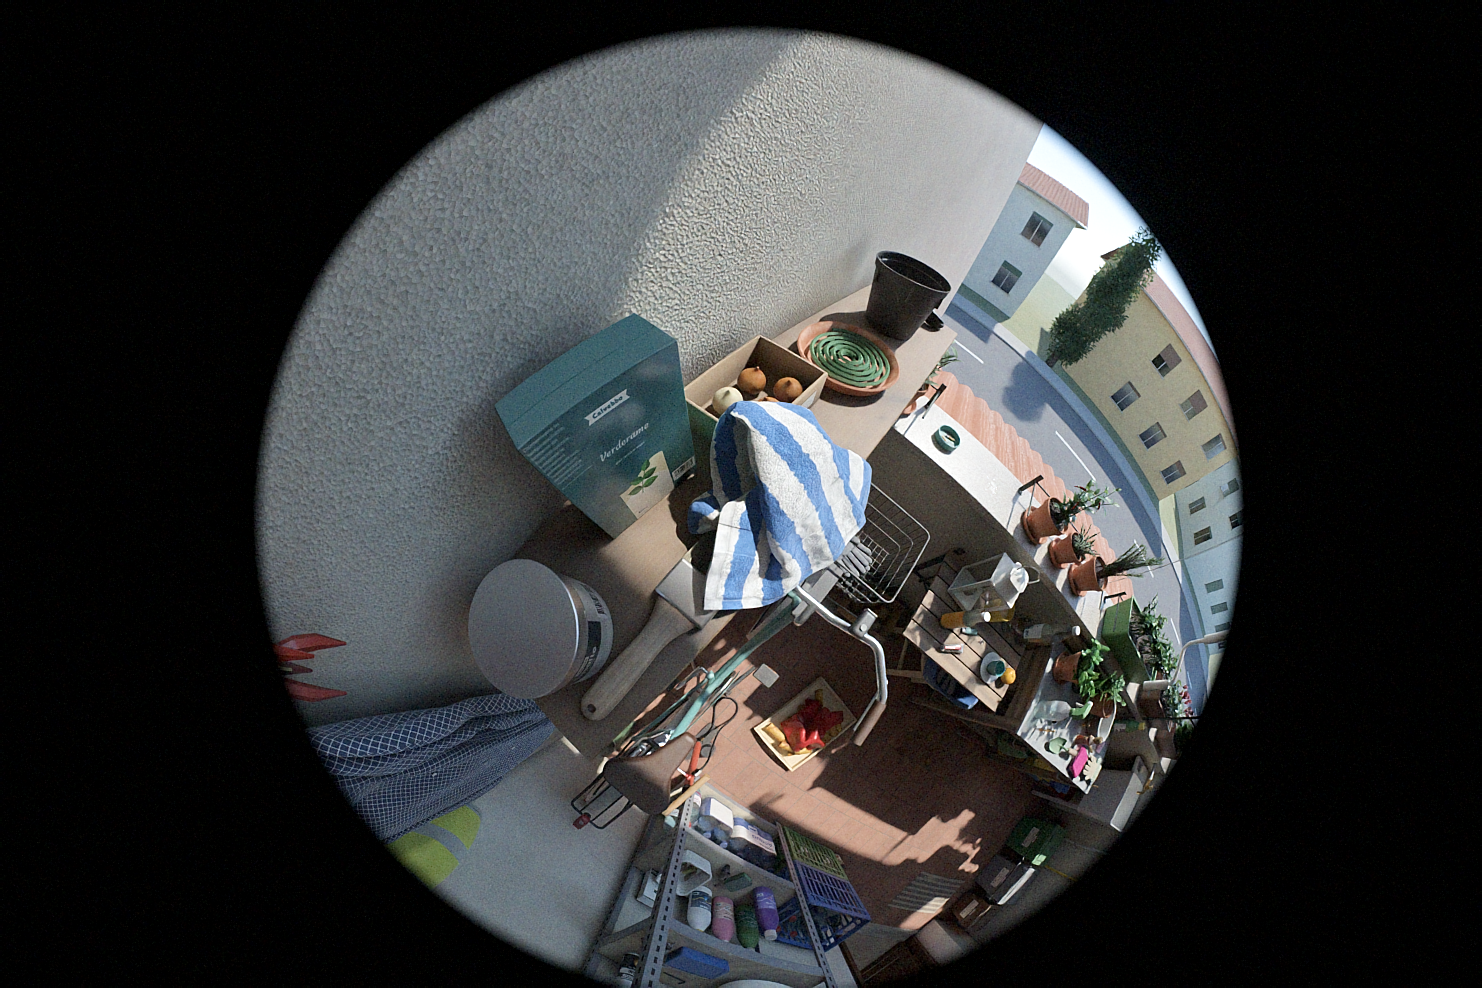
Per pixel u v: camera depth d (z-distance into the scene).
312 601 0.061
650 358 0.143
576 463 0.157
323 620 0.071
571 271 0.126
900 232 0.373
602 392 0.136
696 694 1.123
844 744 1.358
